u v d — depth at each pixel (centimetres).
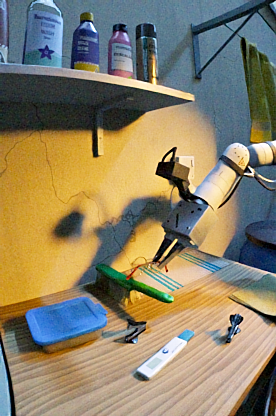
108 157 68.2
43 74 35.1
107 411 25.8
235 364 33.1
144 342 41.9
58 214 60.7
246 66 87.5
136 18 66.8
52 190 58.9
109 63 54.7
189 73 85.6
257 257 97.0
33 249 57.2
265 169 140.3
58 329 39.1
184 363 35.2
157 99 57.9
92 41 48.4
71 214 63.1
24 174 53.8
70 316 43.6
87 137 63.2
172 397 27.9
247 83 87.8
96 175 66.5
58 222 61.0
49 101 53.4
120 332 45.2
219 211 108.5
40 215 57.6
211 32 92.9
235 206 118.2
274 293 53.2
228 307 51.6
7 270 53.0
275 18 146.8
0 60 36.4
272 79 95.9
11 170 51.6
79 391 29.0
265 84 96.4
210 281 65.4
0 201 50.7
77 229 64.7
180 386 29.9
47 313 43.9
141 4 67.1
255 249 99.9
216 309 51.4
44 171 57.0
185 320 48.5
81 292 61.5
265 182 142.3
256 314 46.8
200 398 27.2
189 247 93.5
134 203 76.2
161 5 72.6
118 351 39.3
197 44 86.6
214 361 34.7
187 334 42.0
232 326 40.2
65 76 37.6
